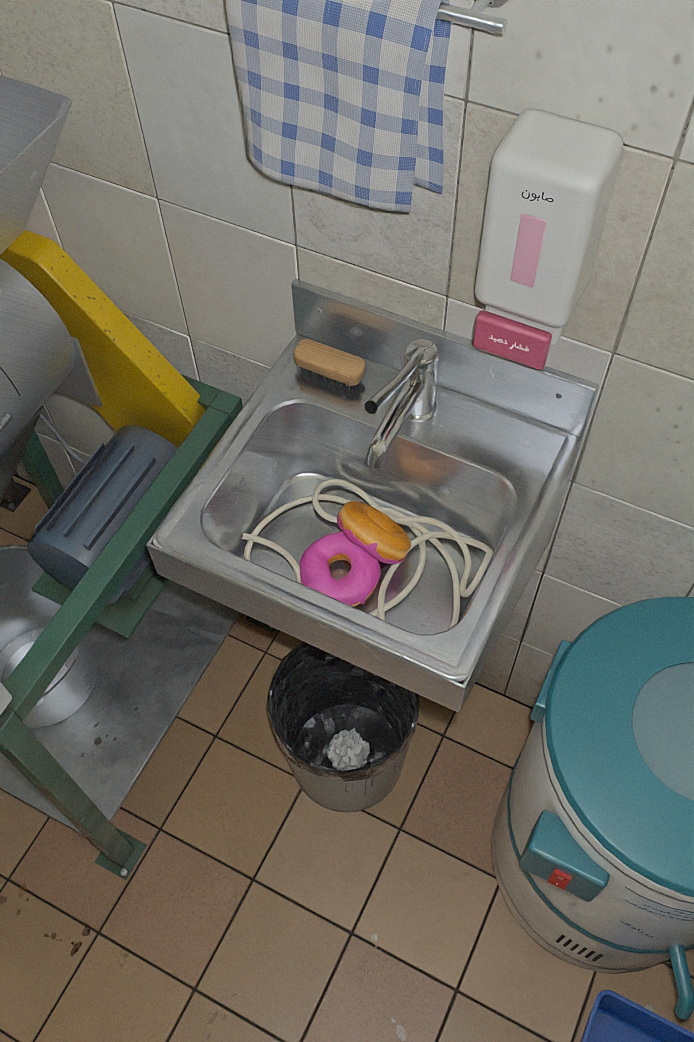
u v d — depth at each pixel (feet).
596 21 2.533
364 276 3.720
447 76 2.866
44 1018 5.255
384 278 3.677
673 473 3.776
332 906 5.532
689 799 3.591
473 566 3.997
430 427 3.850
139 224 4.122
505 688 6.130
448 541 4.065
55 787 4.396
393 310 3.796
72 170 4.057
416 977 5.322
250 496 4.000
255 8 2.706
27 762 4.051
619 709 3.791
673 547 4.147
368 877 5.614
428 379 3.668
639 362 3.413
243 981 5.330
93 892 5.604
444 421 3.865
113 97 3.594
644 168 2.800
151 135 3.658
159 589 4.761
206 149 3.578
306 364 3.931
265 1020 5.224
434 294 3.621
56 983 5.348
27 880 5.649
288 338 4.264
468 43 2.754
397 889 5.574
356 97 2.779
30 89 3.505
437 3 2.497
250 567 3.518
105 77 3.532
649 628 3.990
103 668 6.012
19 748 3.940
